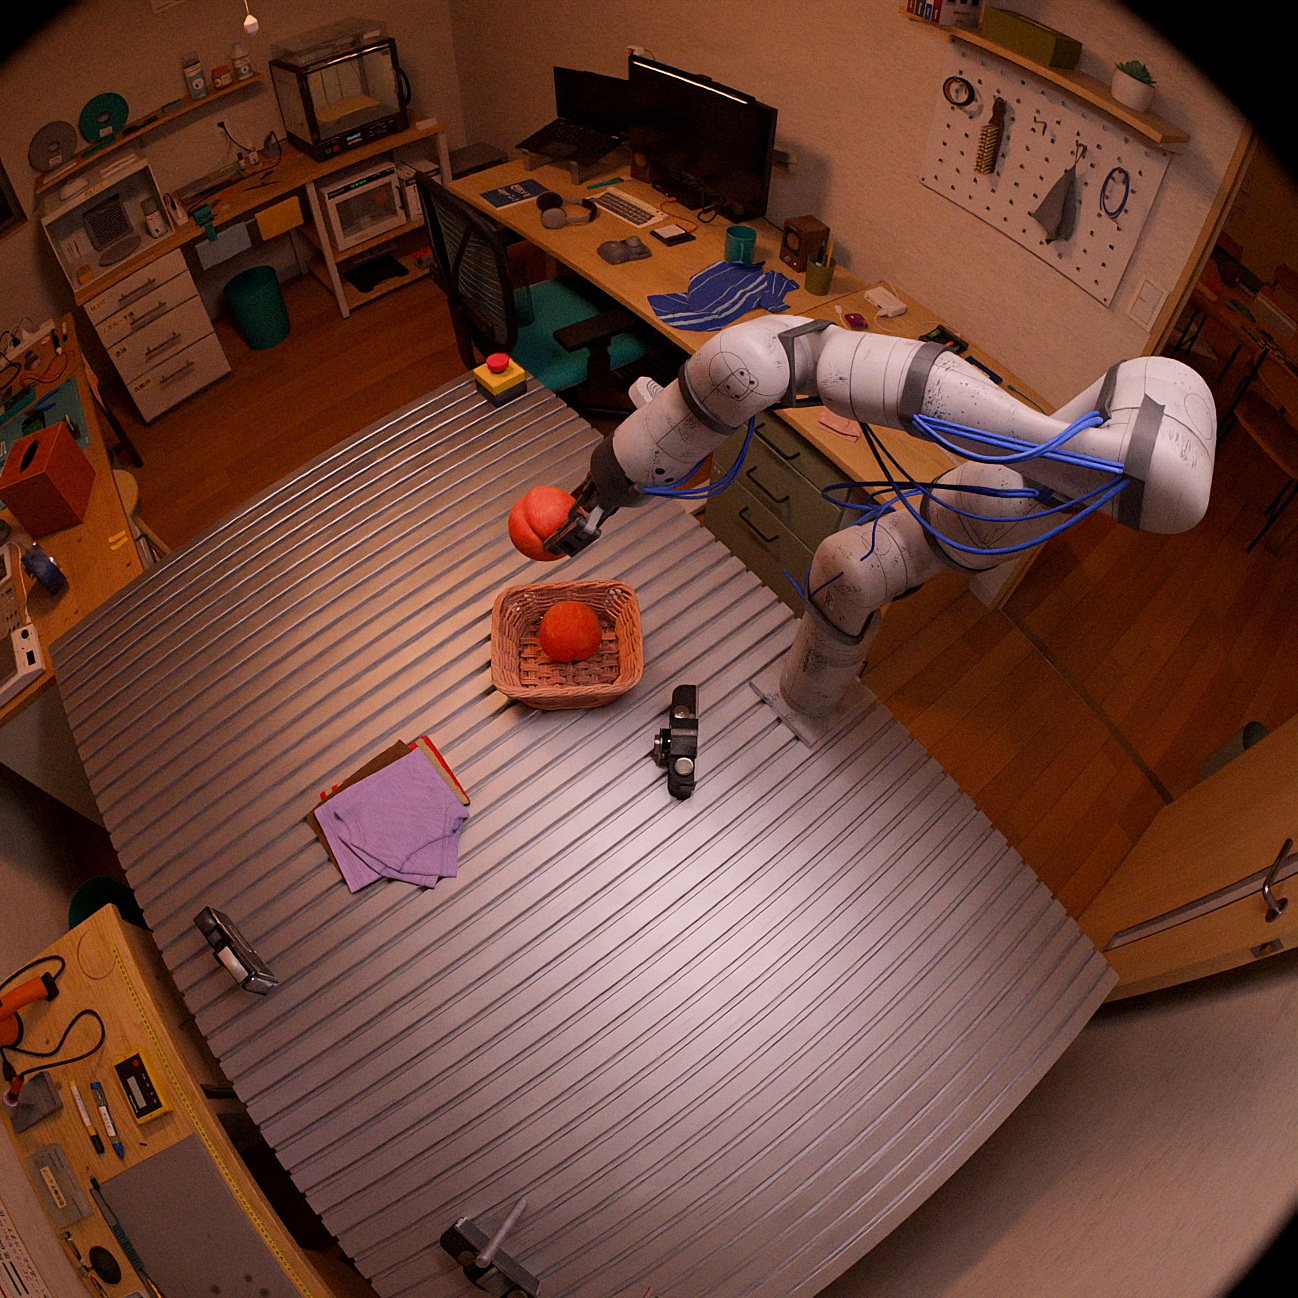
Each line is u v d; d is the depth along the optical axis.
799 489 1.668
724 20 1.475
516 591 1.070
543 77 2.224
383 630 1.135
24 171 1.754
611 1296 0.730
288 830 1.008
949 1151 0.792
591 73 1.794
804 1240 0.749
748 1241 0.754
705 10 1.489
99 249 2.085
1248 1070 0.671
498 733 1.058
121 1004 0.996
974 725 1.976
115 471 1.899
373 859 0.965
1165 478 0.360
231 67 1.993
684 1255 0.749
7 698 1.230
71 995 0.996
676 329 1.644
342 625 1.142
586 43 1.927
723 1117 0.839
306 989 0.905
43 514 1.371
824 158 1.607
